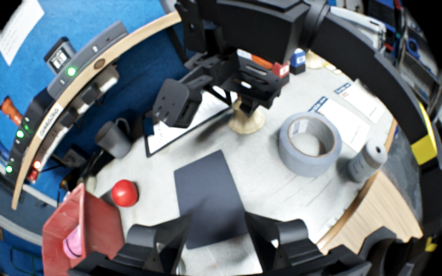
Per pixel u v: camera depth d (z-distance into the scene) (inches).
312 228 6.44
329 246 9.72
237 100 10.61
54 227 8.63
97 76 6.45
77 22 6.81
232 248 7.39
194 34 4.47
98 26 8.91
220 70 5.91
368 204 9.70
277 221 3.70
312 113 8.57
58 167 16.14
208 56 5.71
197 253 7.76
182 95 5.24
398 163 24.90
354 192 6.30
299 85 12.96
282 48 2.25
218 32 4.47
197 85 5.62
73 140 15.83
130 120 19.66
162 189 11.25
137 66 15.17
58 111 5.58
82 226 6.04
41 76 7.61
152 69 16.47
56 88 5.88
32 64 5.55
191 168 11.04
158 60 16.02
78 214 9.56
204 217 8.65
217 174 9.96
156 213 10.19
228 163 10.69
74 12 5.55
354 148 7.59
